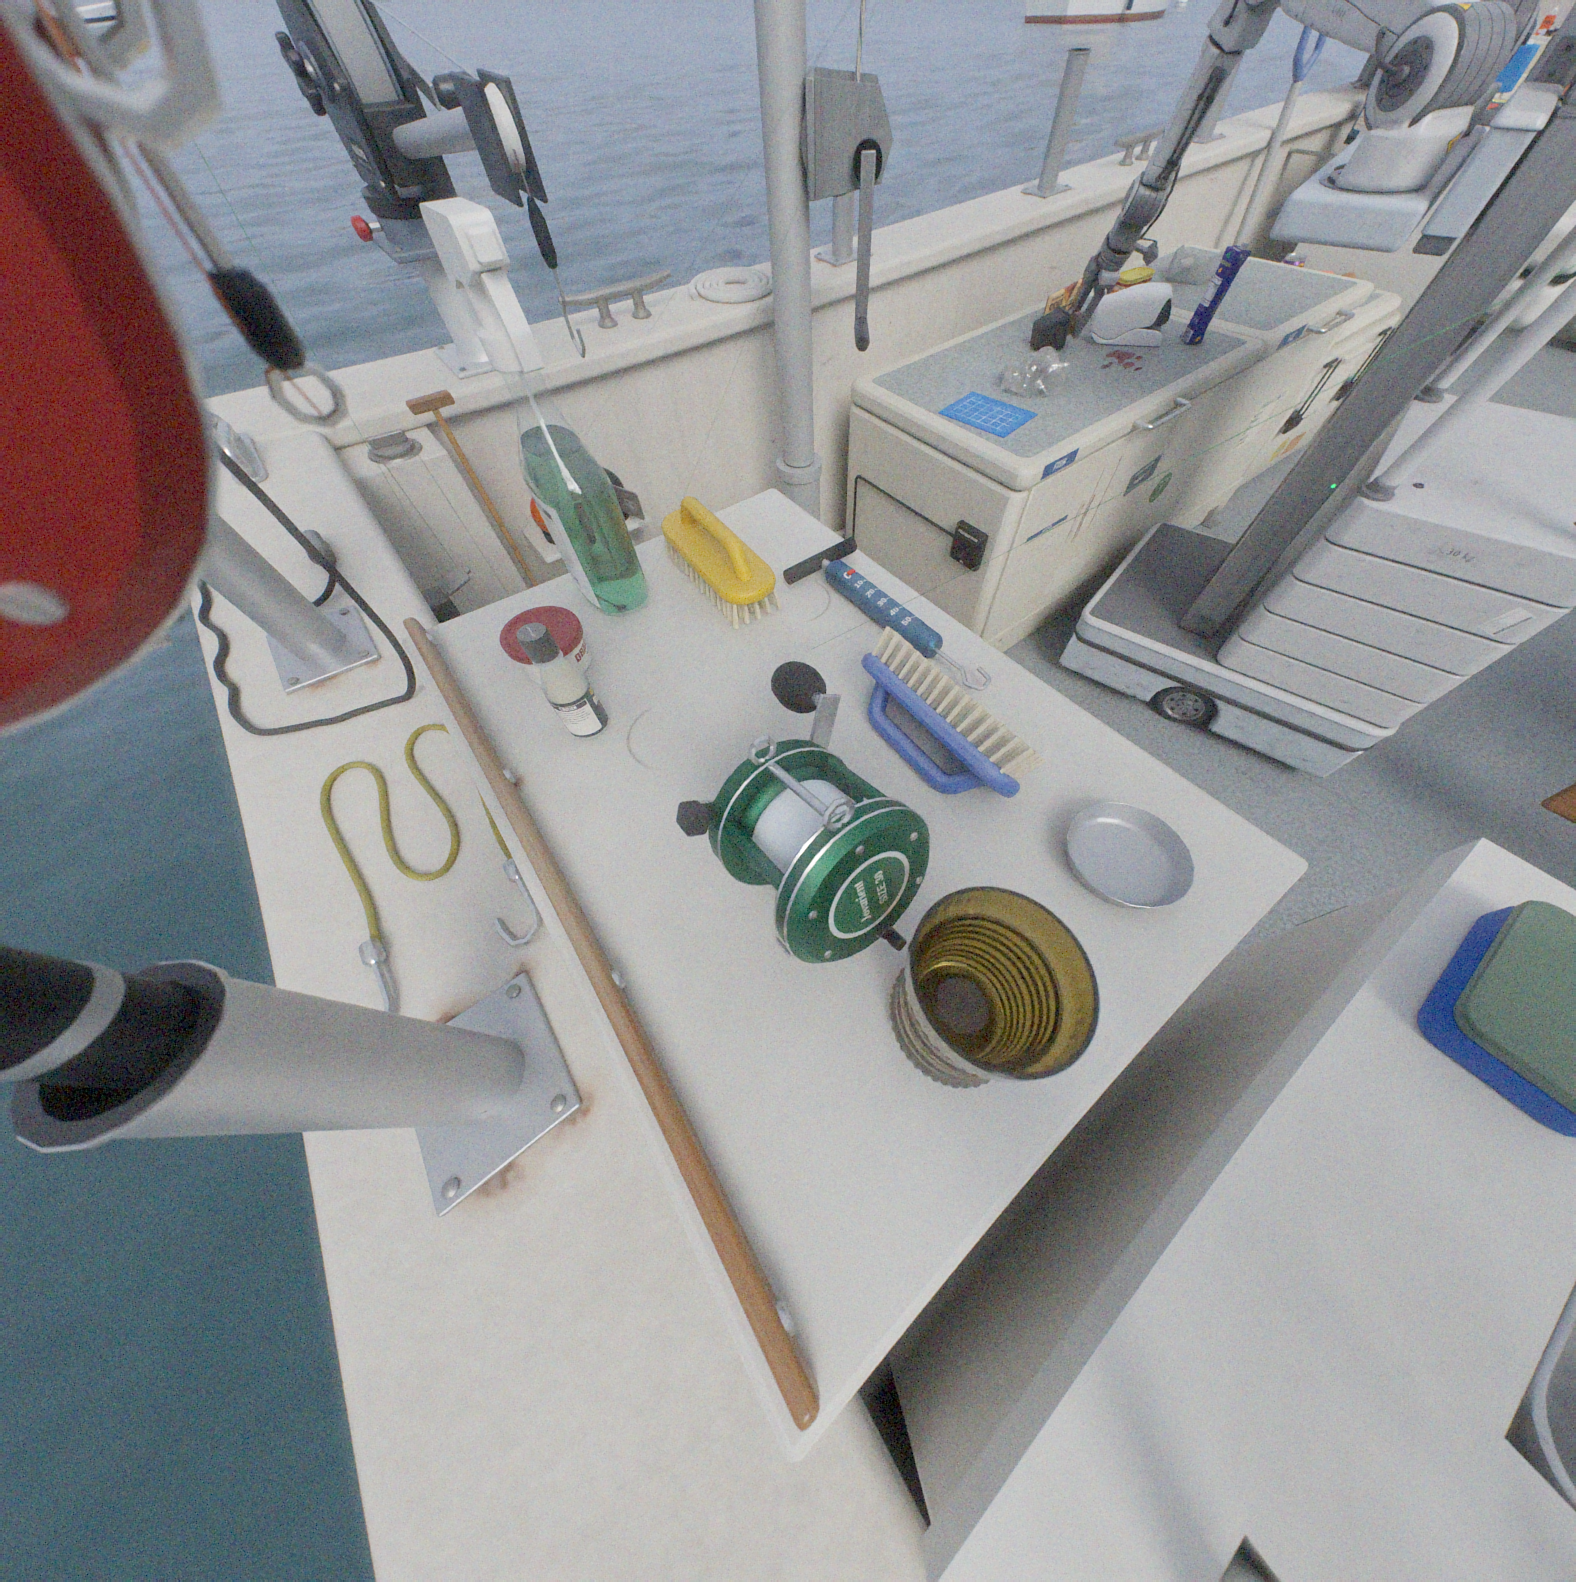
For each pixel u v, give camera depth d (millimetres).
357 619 642
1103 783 417
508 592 1164
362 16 733
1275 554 1182
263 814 505
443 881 462
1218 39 928
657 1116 286
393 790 515
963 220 1468
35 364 61
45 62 56
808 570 552
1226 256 1264
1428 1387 241
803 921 260
